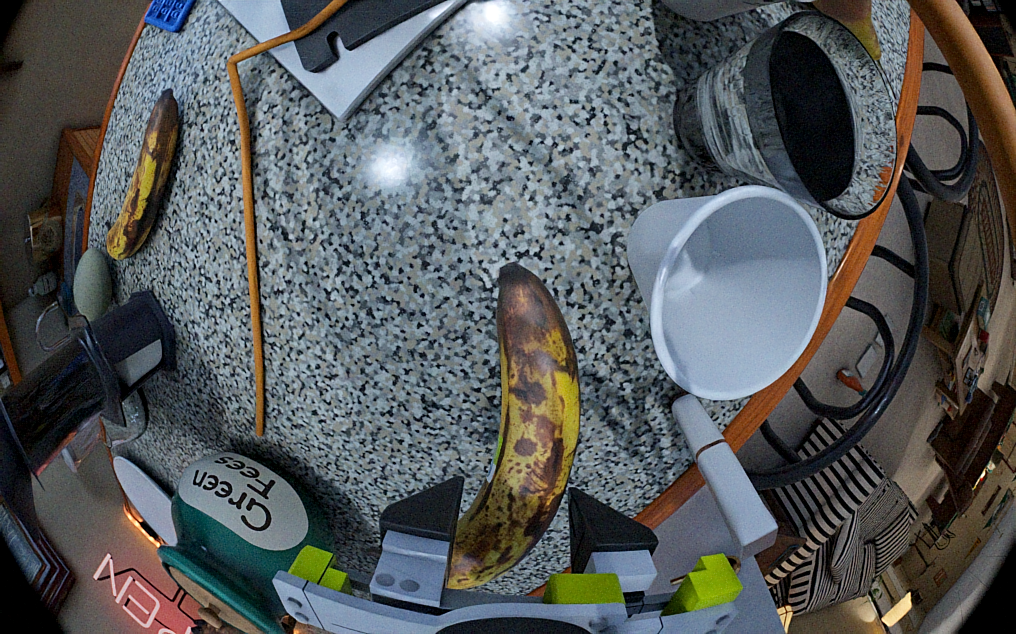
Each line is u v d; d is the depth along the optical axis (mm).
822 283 133
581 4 188
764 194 123
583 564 123
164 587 353
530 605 86
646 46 195
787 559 1102
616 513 146
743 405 265
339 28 176
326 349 257
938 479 2058
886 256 379
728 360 168
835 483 1147
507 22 194
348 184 224
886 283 1295
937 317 1224
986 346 876
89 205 220
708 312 206
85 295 198
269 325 253
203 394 278
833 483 1159
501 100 209
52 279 533
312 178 222
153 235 234
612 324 246
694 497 783
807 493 1274
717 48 191
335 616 85
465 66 203
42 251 416
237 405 278
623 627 86
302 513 250
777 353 152
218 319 254
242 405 277
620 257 234
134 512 415
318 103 208
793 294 154
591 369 256
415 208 228
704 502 750
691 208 147
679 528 726
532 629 77
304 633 474
